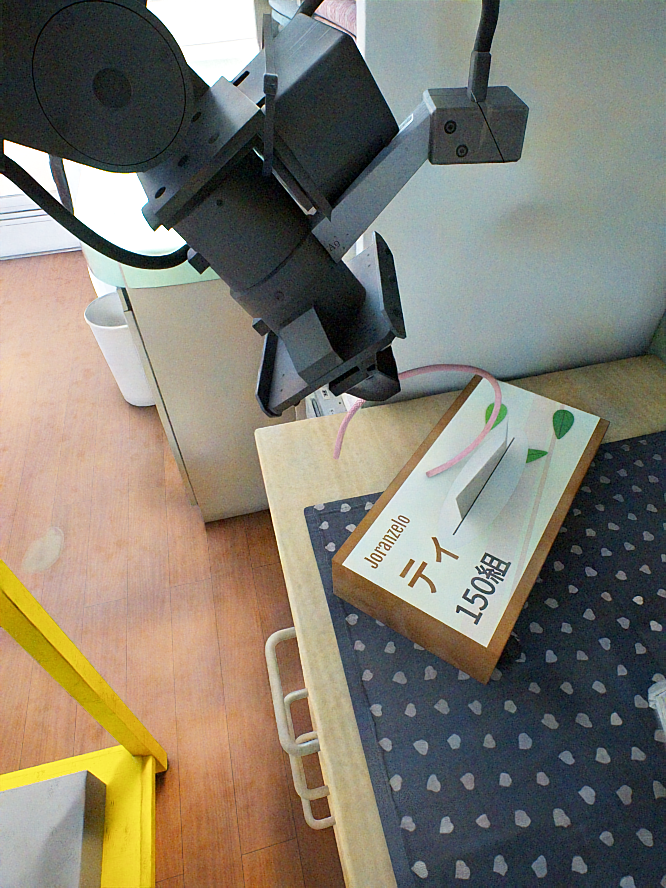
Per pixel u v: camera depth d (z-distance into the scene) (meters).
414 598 0.362
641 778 0.329
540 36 0.376
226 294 1.111
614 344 0.612
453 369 0.367
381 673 0.376
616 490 0.482
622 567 0.429
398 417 0.554
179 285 1.073
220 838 1.073
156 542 1.550
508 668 0.378
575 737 0.347
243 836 1.075
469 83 0.246
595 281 0.541
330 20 0.488
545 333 0.573
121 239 1.030
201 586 1.452
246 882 1.026
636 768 0.333
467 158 0.252
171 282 1.051
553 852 0.305
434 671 0.377
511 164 0.435
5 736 1.206
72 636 1.362
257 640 1.348
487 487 0.425
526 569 0.376
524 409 0.486
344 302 0.304
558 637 0.392
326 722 0.357
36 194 0.219
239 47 1.518
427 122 0.249
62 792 0.914
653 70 0.412
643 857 0.305
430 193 0.434
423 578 0.372
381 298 0.283
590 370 0.601
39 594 1.443
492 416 0.425
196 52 1.502
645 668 0.376
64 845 0.864
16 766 1.165
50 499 1.662
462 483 0.428
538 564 0.378
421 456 0.449
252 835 1.076
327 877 1.029
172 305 1.098
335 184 0.272
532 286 0.525
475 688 0.369
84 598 1.433
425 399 0.572
